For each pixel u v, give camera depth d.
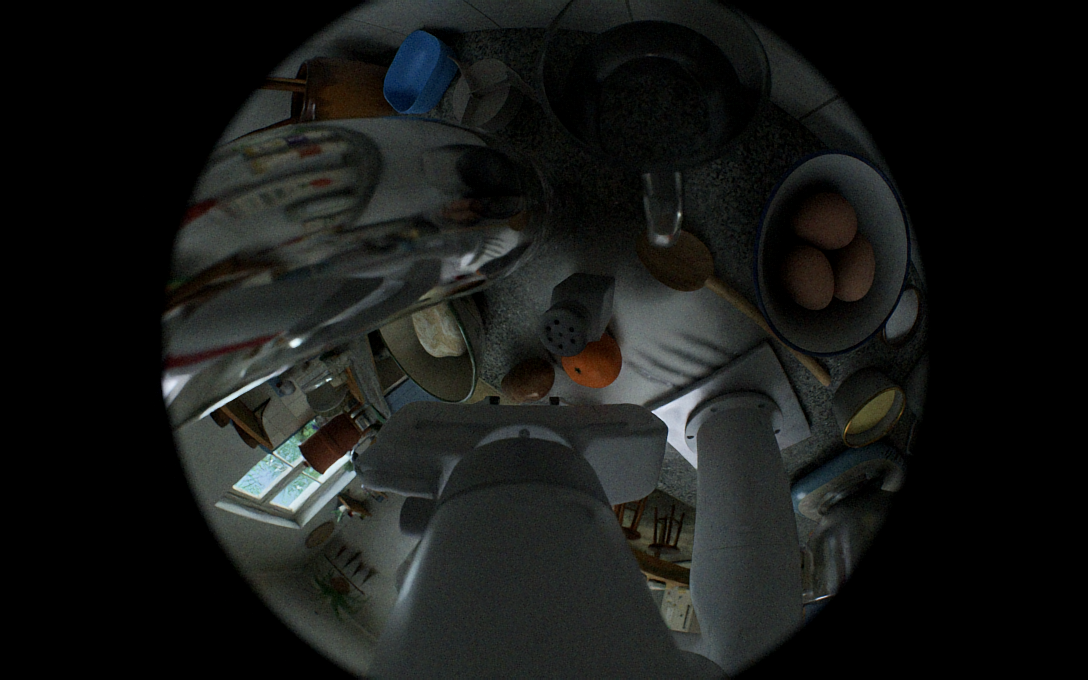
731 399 0.196
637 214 0.179
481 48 0.131
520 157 0.090
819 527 0.130
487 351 0.362
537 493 0.057
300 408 0.992
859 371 0.117
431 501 0.078
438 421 0.139
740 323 0.179
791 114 0.070
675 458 0.301
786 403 0.173
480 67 0.114
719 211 0.146
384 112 0.187
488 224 0.078
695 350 0.214
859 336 0.085
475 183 0.067
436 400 1.641
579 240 0.215
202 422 0.344
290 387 0.810
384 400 0.989
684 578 1.169
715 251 0.163
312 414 1.104
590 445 0.112
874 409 0.099
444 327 0.293
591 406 0.178
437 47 0.130
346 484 1.735
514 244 0.099
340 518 1.540
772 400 0.178
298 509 1.239
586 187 0.185
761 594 0.056
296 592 0.771
